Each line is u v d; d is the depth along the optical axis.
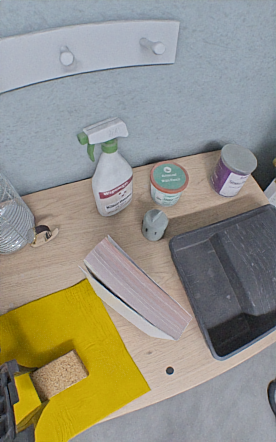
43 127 0.444
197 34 0.354
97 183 0.441
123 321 0.421
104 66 0.354
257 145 0.782
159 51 0.285
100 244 0.273
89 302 0.438
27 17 0.254
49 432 0.299
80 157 0.561
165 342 0.398
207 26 0.342
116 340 0.398
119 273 0.254
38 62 0.305
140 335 0.406
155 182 0.513
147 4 0.287
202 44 0.376
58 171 0.577
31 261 0.484
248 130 0.681
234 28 0.355
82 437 0.835
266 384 0.955
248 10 0.330
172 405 0.919
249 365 1.016
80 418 0.312
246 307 0.420
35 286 0.453
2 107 0.364
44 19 0.264
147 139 0.585
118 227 0.540
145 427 0.862
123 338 0.402
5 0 0.232
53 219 0.547
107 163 0.409
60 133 0.474
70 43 0.297
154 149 0.629
